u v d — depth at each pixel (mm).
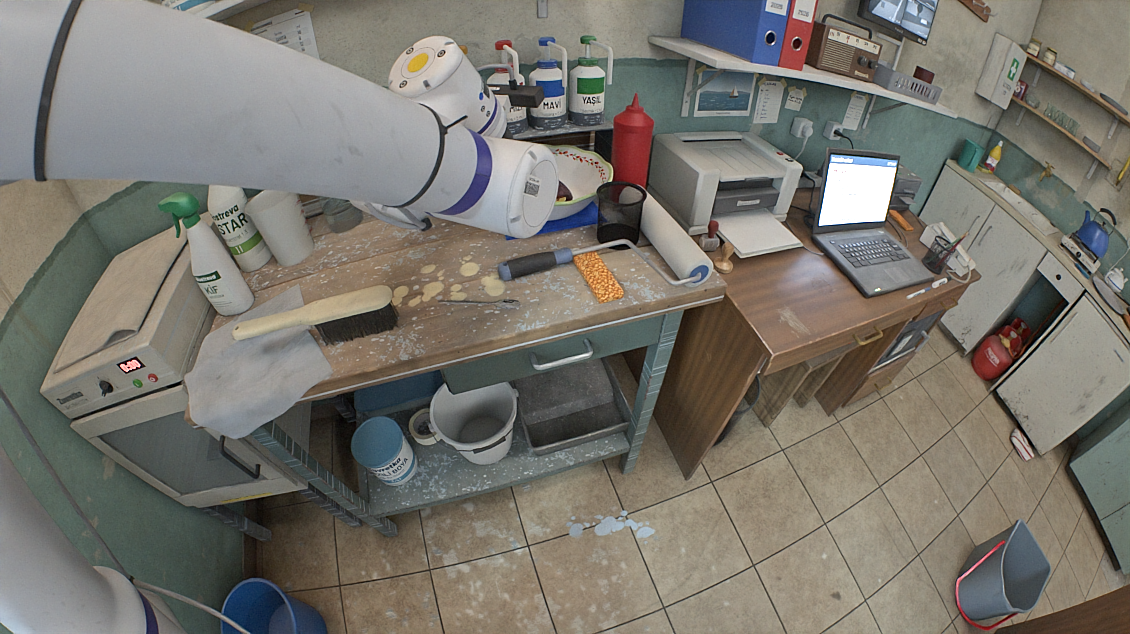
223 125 122
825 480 1319
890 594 1005
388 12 606
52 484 337
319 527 1158
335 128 181
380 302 543
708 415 1087
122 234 619
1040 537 994
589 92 764
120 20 55
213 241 510
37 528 100
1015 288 1301
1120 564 666
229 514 916
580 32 775
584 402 1262
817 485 1308
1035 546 791
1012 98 1151
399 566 1109
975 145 1384
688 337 1102
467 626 1005
